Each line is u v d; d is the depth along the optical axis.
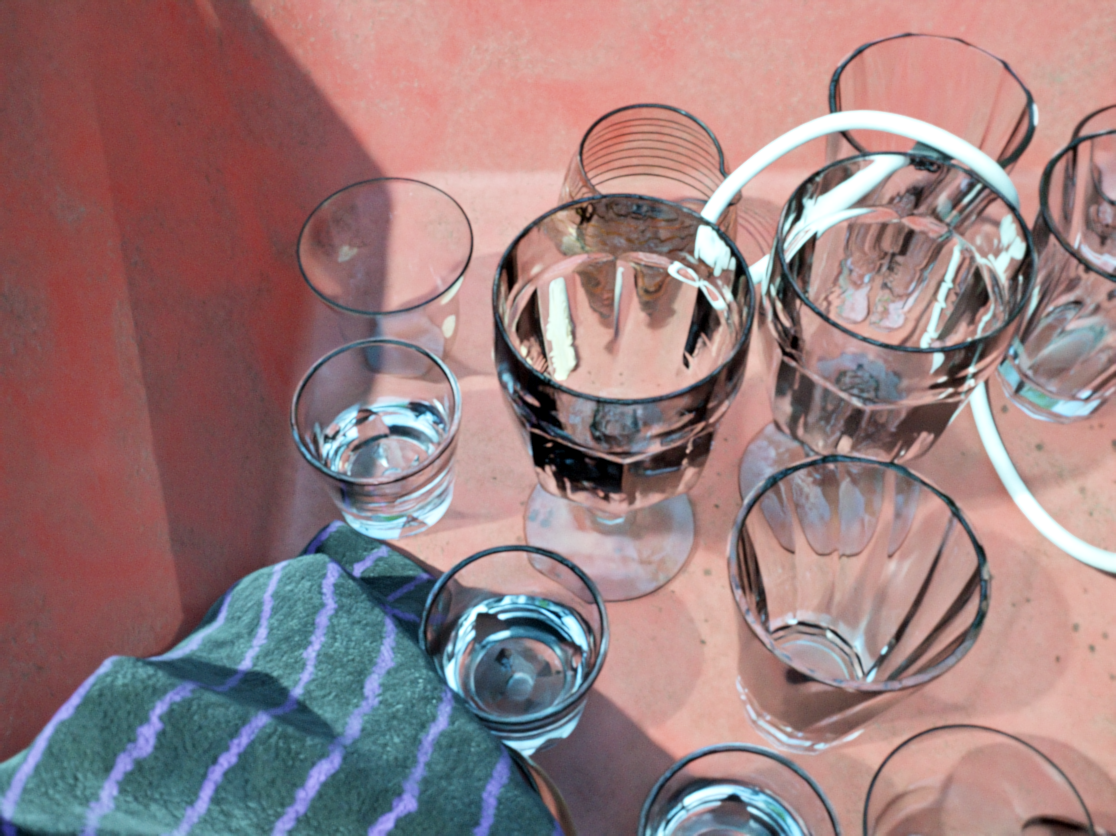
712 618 0.562
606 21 0.649
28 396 0.455
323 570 0.480
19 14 0.494
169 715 0.373
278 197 0.650
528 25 0.650
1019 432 0.611
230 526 0.554
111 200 0.524
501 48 0.657
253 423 0.588
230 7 0.621
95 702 0.369
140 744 0.367
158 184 0.557
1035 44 0.656
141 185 0.545
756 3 0.643
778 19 0.648
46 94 0.499
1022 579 0.571
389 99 0.673
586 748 0.532
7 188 0.468
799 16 0.647
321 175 0.673
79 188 0.506
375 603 0.473
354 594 0.472
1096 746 0.530
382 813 0.372
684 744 0.532
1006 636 0.556
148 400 0.519
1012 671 0.548
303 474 0.602
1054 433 0.611
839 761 0.528
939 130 0.519
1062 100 0.673
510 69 0.664
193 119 0.594
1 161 0.468
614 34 0.653
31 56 0.495
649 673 0.549
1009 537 0.582
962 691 0.543
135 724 0.368
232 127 0.624
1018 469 0.600
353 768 0.377
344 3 0.643
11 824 0.392
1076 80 0.667
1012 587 0.569
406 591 0.540
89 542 0.469
